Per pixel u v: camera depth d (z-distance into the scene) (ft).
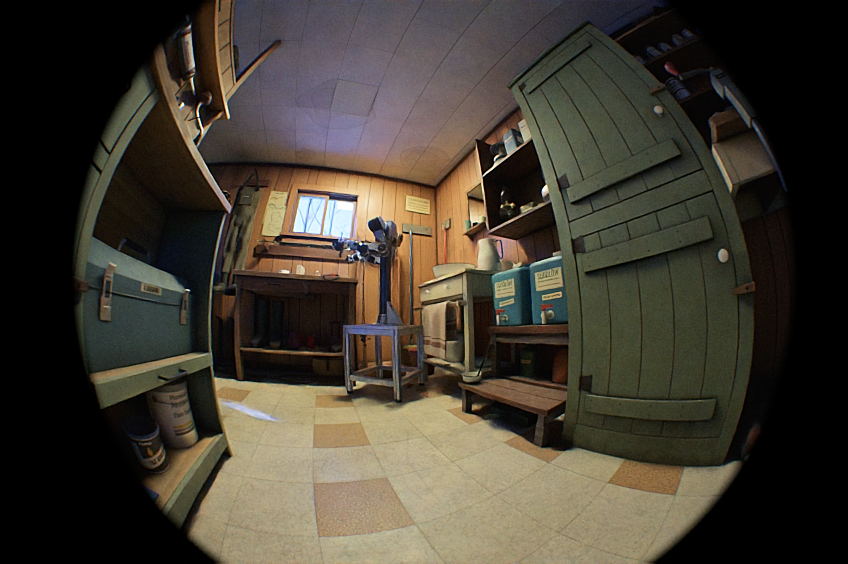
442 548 0.681
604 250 1.858
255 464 1.212
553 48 1.946
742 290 0.491
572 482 1.165
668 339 1.170
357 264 6.593
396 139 6.118
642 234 1.488
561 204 2.392
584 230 2.114
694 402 0.728
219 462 0.928
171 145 0.564
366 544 0.662
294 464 1.483
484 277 4.486
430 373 6.326
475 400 4.007
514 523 0.860
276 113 4.057
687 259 1.057
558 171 2.396
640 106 1.184
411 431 2.744
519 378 3.516
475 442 2.355
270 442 1.747
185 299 1.127
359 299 6.917
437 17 2.242
